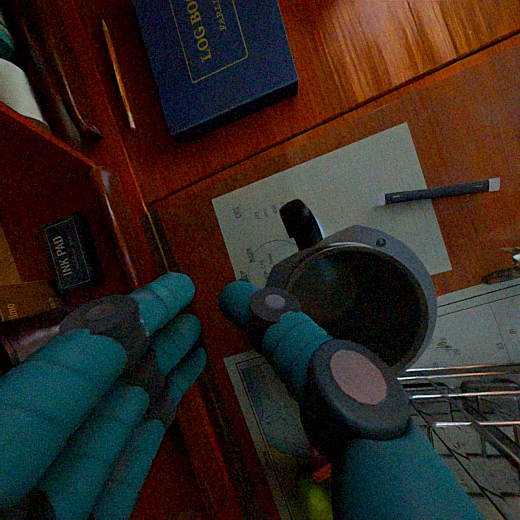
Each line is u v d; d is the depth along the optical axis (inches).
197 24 7.47
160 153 8.74
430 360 7.39
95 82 9.08
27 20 9.51
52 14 8.63
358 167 7.42
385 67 7.09
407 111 7.05
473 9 6.56
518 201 6.66
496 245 6.83
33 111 8.76
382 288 5.14
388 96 7.12
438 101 6.88
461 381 7.25
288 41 7.58
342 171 7.52
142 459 2.20
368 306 5.98
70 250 9.18
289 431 8.47
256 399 8.64
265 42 7.09
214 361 8.89
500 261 6.84
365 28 7.12
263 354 2.44
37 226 10.12
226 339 8.73
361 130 7.34
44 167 8.24
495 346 7.01
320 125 7.75
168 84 7.80
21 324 5.84
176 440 9.46
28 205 10.12
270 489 8.79
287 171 7.86
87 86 9.17
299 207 4.22
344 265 7.11
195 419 8.66
